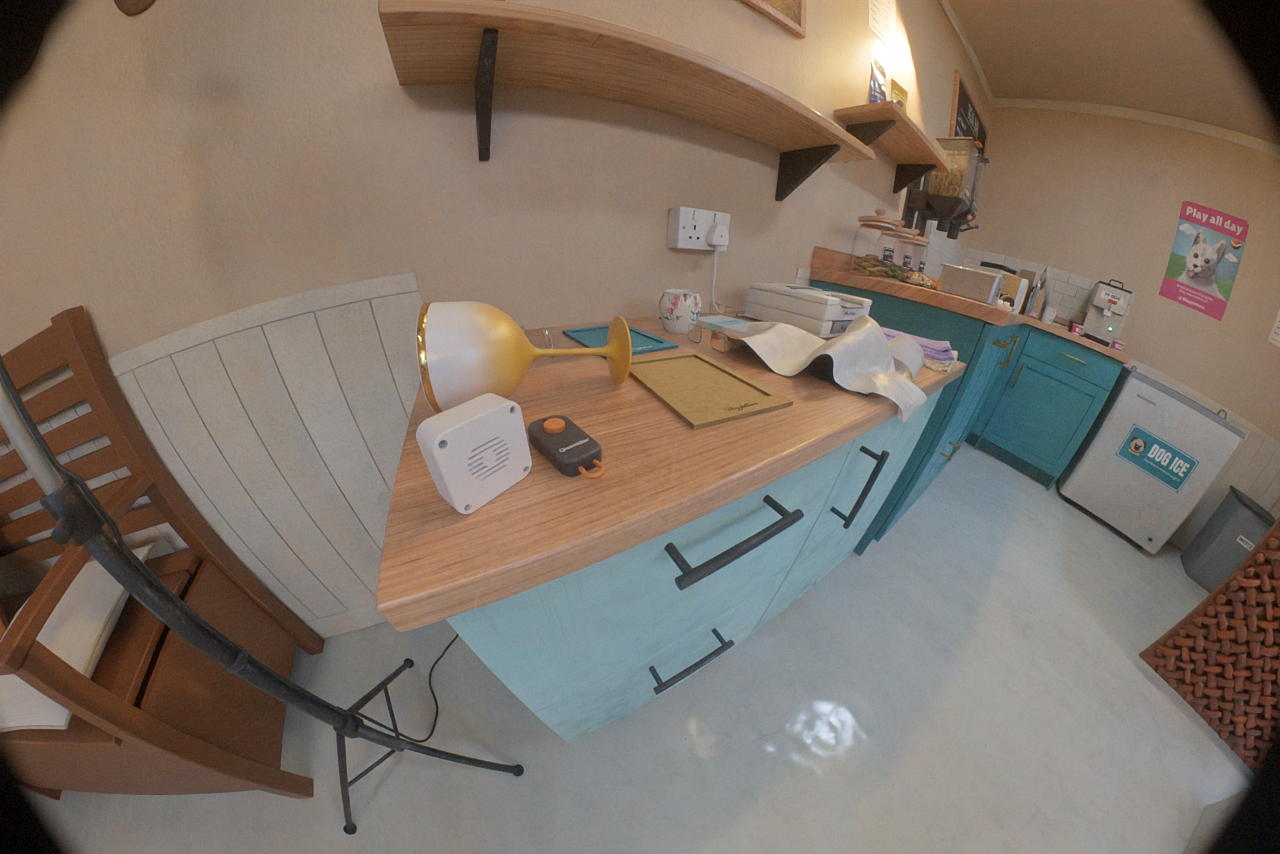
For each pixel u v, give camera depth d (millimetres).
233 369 347
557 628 248
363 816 333
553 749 535
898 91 605
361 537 607
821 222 834
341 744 310
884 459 383
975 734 434
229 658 185
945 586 827
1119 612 507
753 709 609
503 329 257
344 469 528
